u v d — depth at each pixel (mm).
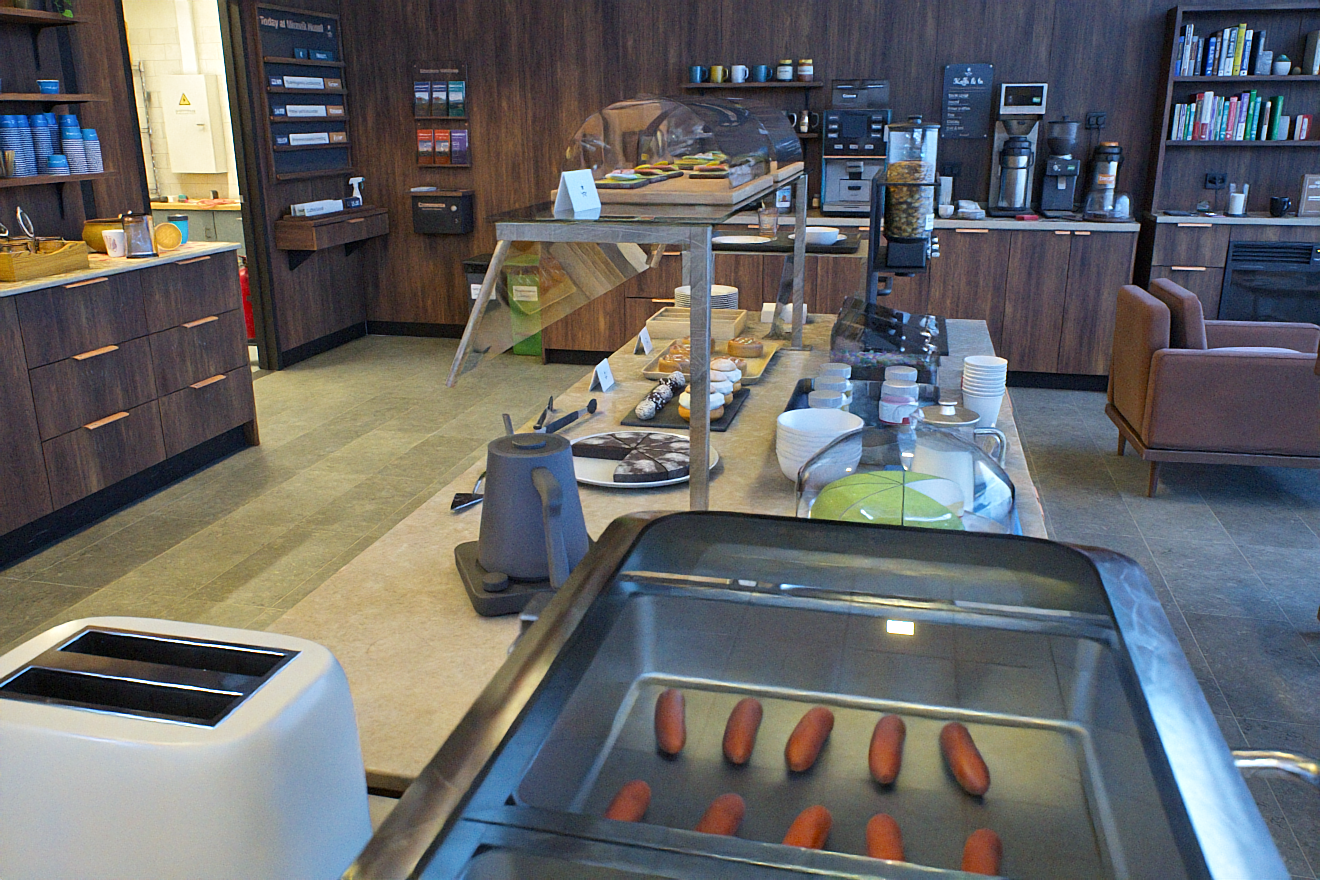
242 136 5902
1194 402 3960
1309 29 5493
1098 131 5864
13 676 735
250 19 5809
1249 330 4435
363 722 1025
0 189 4296
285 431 5093
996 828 573
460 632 1202
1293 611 3221
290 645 778
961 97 5955
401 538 1467
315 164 6508
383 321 7234
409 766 956
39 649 773
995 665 669
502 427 5139
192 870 672
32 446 3611
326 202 6344
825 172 5826
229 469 4555
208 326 4480
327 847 737
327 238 6236
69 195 4649
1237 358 3896
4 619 3214
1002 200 5759
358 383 5984
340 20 6692
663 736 637
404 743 991
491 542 1263
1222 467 4513
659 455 1719
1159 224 5562
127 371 4030
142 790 662
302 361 6519
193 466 4537
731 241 3277
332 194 6742
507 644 1174
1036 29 5791
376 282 7158
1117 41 5716
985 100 5931
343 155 6818
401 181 6908
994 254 5607
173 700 726
